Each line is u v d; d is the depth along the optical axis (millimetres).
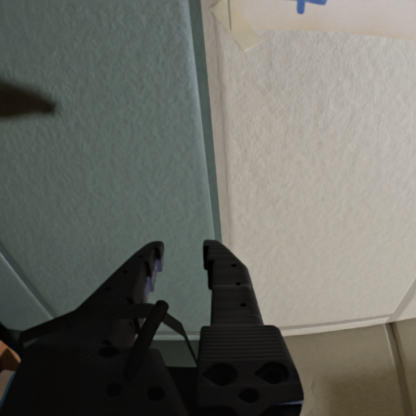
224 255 121
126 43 174
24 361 69
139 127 213
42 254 308
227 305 97
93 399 54
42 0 150
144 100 200
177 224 276
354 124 210
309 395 367
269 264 314
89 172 238
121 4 157
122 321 94
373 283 344
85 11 158
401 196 254
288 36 172
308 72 187
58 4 153
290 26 165
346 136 217
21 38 164
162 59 181
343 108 202
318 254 305
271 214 269
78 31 166
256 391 57
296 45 175
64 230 282
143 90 195
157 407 54
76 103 199
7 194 252
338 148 224
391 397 344
